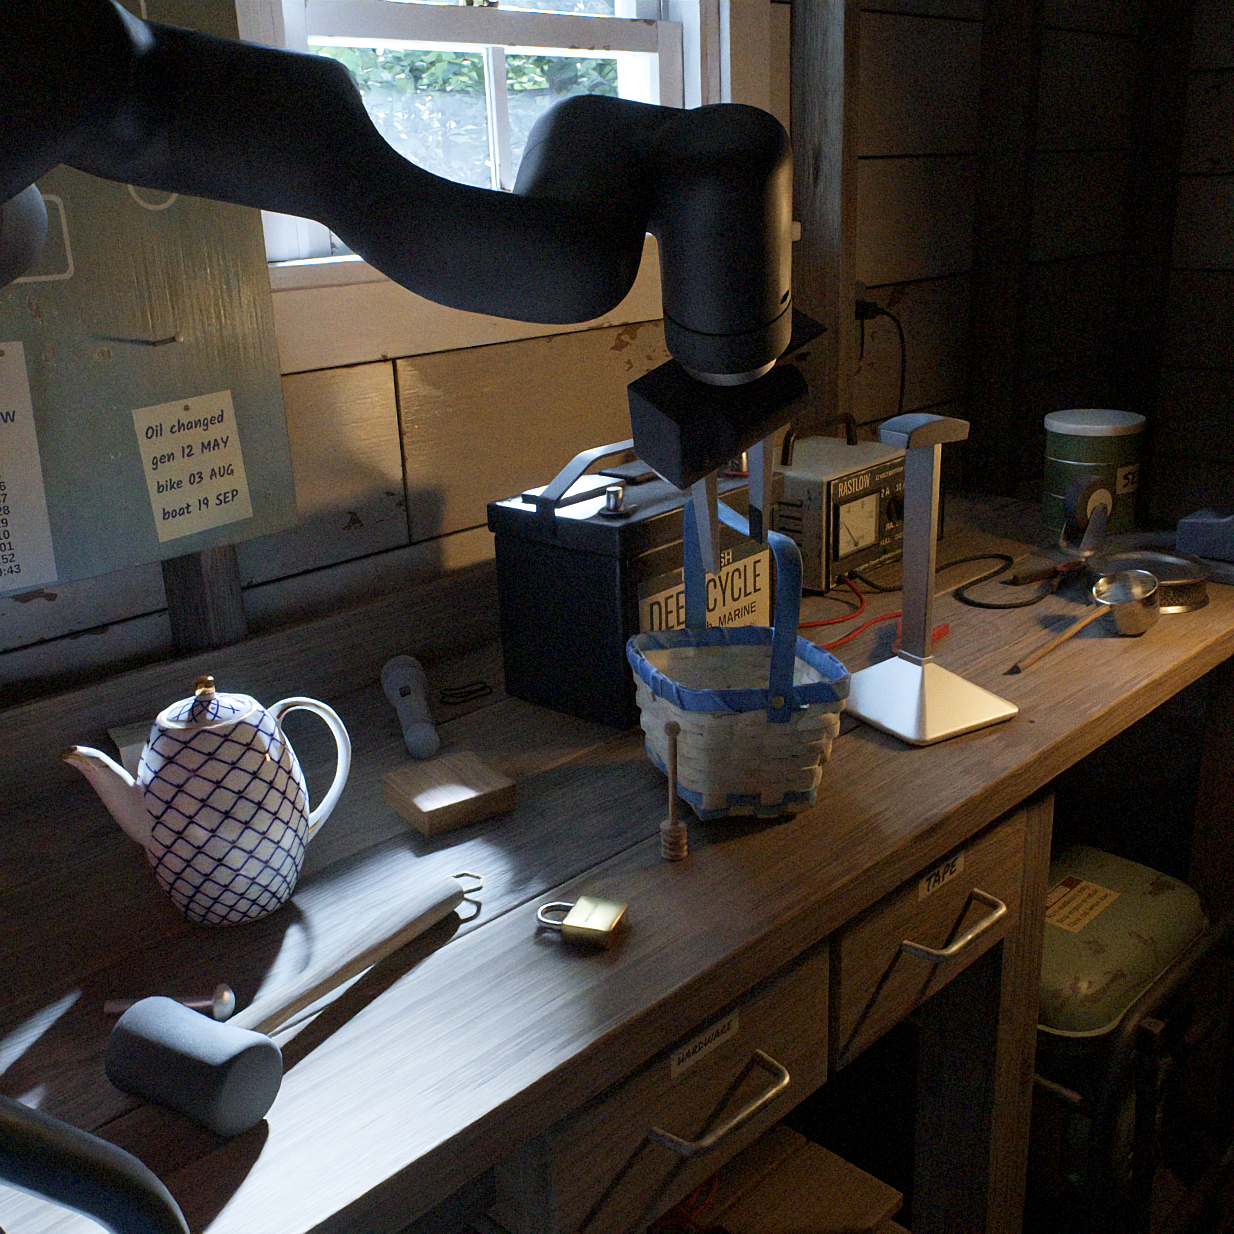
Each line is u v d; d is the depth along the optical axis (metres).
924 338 2.159
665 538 1.195
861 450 1.656
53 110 0.607
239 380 1.189
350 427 1.403
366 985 0.847
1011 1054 1.301
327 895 0.954
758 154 0.659
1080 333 2.545
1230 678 1.718
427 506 1.498
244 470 1.209
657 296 1.682
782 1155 1.604
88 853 1.030
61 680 1.233
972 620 1.473
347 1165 0.688
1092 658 1.345
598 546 1.165
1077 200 2.433
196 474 1.176
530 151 0.690
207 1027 0.720
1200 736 2.341
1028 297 2.374
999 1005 1.257
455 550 1.541
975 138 2.150
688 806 1.066
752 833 1.017
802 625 1.469
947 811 1.040
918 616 1.203
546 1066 0.759
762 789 1.011
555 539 1.199
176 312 1.133
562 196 0.642
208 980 0.857
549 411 1.602
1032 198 2.141
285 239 1.293
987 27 2.086
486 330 1.496
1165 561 1.551
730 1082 0.923
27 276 1.040
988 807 1.087
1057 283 2.440
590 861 0.986
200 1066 0.696
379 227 0.657
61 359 1.072
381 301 1.389
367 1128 0.715
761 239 0.688
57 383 1.074
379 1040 0.788
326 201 0.678
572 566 1.198
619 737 1.210
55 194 1.043
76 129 0.614
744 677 1.154
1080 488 1.666
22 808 1.112
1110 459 1.746
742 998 0.912
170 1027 0.722
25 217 0.716
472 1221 0.904
